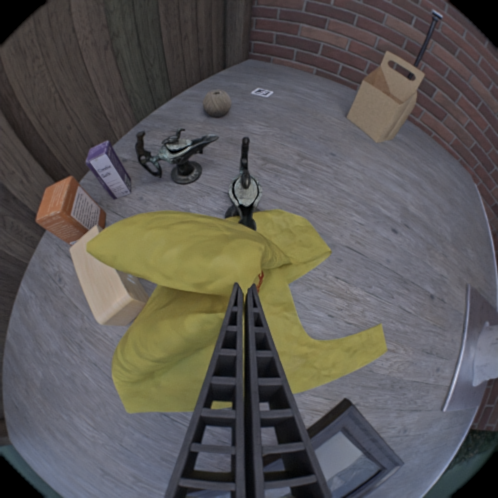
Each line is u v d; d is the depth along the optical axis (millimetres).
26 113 159
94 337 224
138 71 388
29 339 194
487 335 194
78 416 161
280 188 335
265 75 556
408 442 157
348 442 176
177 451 169
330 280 279
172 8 253
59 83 192
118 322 206
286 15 410
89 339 221
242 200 237
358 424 178
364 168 379
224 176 339
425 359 228
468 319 241
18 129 162
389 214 335
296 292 270
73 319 228
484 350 179
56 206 176
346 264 290
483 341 196
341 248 300
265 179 341
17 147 158
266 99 465
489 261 324
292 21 434
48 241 273
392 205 345
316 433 175
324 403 210
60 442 115
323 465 159
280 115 431
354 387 219
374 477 124
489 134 285
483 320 237
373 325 255
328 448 174
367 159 393
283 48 593
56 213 175
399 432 173
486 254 333
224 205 316
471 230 358
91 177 333
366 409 202
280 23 462
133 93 437
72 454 110
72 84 231
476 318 241
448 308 265
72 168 394
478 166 466
